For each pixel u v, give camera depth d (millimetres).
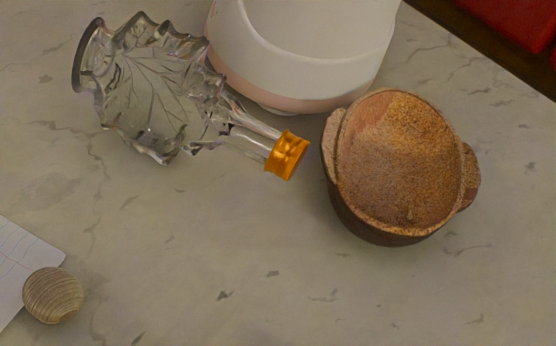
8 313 565
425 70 729
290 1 620
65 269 592
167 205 629
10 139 655
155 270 596
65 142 657
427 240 627
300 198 641
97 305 577
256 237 618
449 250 623
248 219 627
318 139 676
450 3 1313
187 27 740
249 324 577
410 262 615
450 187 631
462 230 635
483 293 604
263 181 648
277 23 635
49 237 606
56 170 641
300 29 629
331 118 645
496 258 622
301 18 624
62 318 545
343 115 651
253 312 582
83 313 573
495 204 651
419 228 591
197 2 759
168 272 596
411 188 647
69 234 609
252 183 646
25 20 731
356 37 633
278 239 618
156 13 747
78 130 664
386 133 676
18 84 688
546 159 681
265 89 669
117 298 581
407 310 592
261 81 666
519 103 714
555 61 1128
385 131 677
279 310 585
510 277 613
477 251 625
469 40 1314
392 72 725
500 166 673
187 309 580
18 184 631
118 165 647
